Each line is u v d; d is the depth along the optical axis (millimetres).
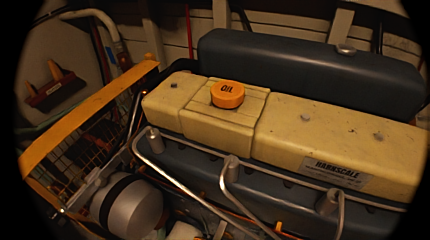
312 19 530
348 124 297
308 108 330
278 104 340
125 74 462
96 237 878
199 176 328
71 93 978
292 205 278
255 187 300
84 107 367
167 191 437
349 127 292
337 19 462
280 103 342
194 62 507
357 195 279
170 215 637
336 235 195
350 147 262
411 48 446
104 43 900
